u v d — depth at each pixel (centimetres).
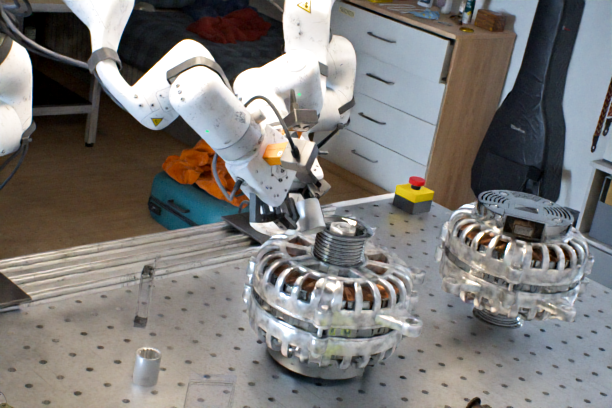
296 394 175.1
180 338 185.6
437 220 262.7
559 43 487.9
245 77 184.1
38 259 200.9
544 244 200.8
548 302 200.0
